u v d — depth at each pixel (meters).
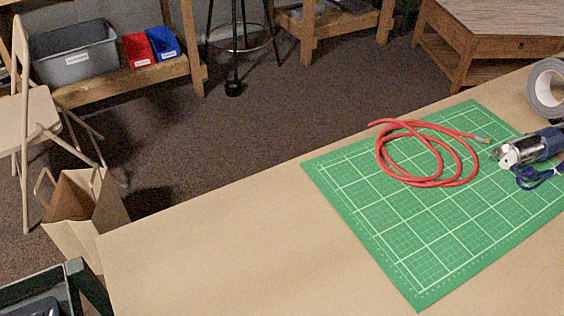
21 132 1.352
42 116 1.425
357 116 2.160
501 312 0.439
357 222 0.539
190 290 0.461
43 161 1.853
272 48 2.751
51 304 0.448
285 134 2.031
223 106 2.211
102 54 1.956
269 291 0.463
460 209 0.557
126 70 2.060
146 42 2.185
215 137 2.006
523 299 0.450
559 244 0.511
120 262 0.487
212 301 0.452
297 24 2.530
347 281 0.474
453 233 0.525
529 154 0.591
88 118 2.118
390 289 0.466
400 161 0.633
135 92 2.315
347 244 0.515
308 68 2.546
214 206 0.561
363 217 0.546
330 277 0.478
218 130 2.049
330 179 0.601
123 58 2.162
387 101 2.277
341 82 2.424
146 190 1.724
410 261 0.492
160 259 0.493
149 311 0.439
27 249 1.468
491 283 0.469
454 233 0.525
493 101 0.780
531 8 2.411
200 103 2.231
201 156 1.897
